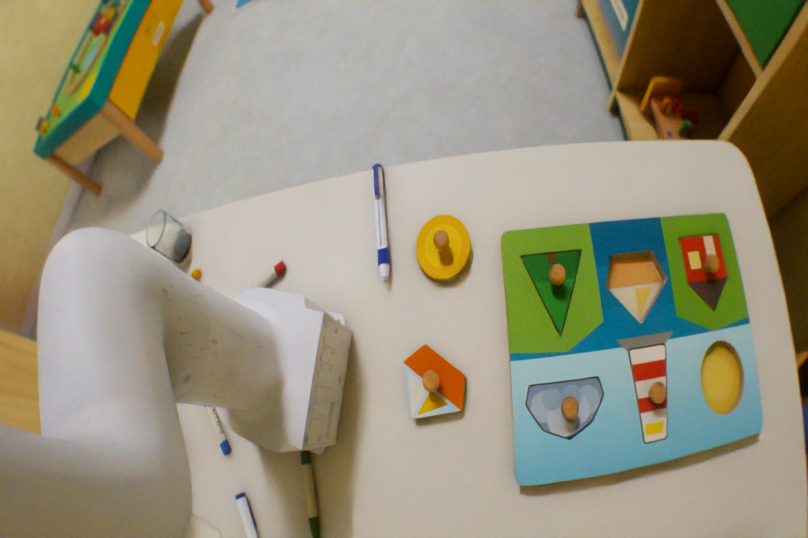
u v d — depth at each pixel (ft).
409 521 1.034
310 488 1.090
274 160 3.858
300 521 1.097
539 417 0.997
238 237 1.472
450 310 1.188
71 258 0.412
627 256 1.085
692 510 0.833
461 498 1.023
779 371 0.847
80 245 0.433
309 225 1.398
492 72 3.539
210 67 4.849
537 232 1.146
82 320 0.380
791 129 1.208
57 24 3.821
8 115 3.287
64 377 0.332
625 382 0.961
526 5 3.735
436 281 1.224
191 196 4.084
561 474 0.938
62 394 0.321
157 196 4.309
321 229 1.380
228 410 0.994
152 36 4.067
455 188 1.302
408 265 1.261
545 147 1.271
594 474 0.914
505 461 1.025
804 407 1.059
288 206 1.449
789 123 1.177
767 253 0.959
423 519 1.027
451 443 1.075
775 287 0.921
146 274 0.546
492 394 1.089
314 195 1.432
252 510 1.139
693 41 2.209
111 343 0.402
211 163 4.147
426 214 1.298
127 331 0.438
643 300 1.036
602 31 3.077
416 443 1.097
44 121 3.476
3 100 3.123
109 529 0.236
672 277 1.002
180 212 4.065
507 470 1.017
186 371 0.643
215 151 4.191
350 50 4.090
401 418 1.128
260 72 4.417
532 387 1.025
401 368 1.171
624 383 0.961
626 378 0.963
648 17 2.136
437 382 1.051
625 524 0.884
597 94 3.219
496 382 1.096
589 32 3.454
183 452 0.458
